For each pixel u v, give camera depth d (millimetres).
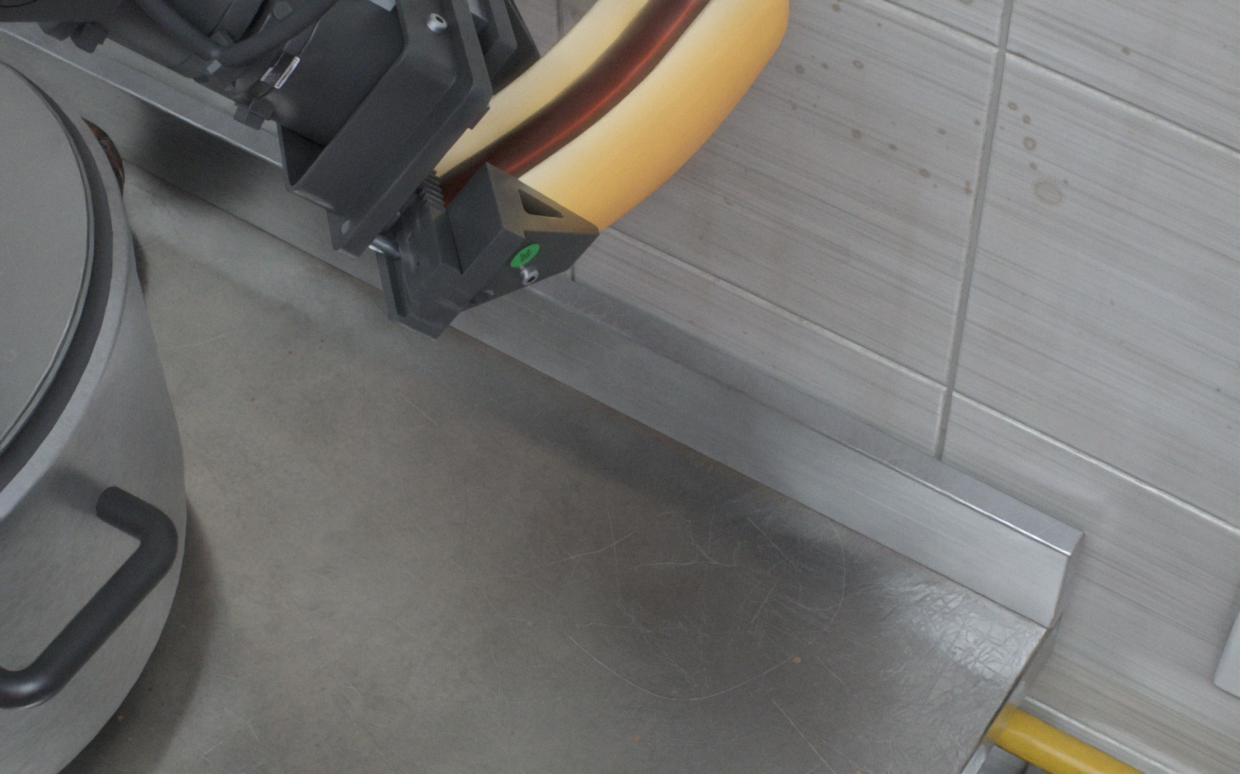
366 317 1120
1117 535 957
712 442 1050
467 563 1024
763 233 957
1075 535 956
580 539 1032
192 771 954
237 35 619
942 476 977
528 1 940
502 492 1049
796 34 859
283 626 1003
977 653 989
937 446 992
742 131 918
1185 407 875
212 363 1102
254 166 1119
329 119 647
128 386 870
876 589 1012
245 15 617
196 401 1086
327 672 987
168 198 1175
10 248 844
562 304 1045
